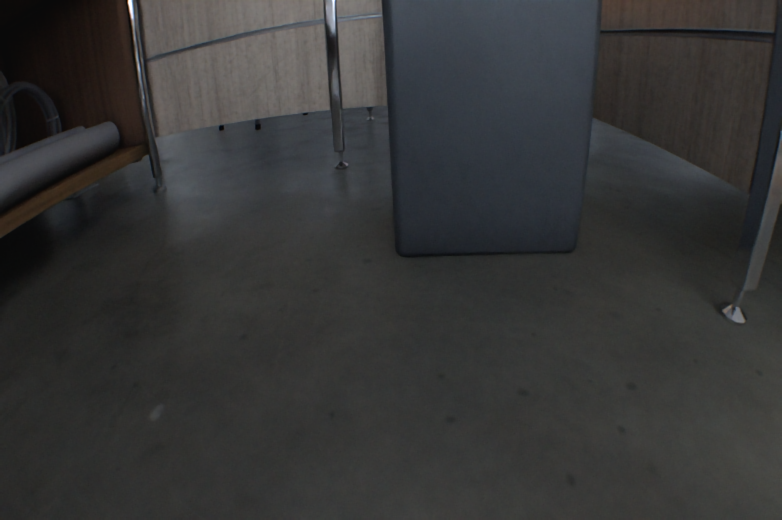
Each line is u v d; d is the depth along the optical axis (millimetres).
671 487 172
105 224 629
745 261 260
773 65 206
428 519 183
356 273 408
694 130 328
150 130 729
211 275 423
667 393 229
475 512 184
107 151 676
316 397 261
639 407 225
